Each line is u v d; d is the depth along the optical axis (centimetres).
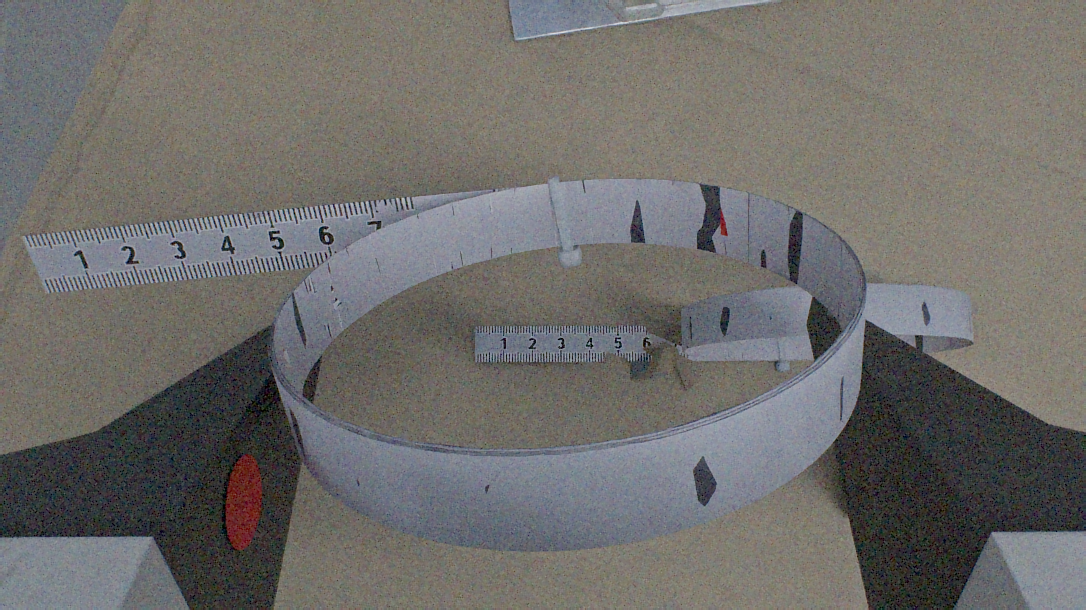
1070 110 30.3
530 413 29.0
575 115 30.3
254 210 29.9
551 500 8.6
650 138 30.2
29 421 29.0
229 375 11.7
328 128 30.3
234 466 10.4
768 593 28.3
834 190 29.9
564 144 30.2
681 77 30.5
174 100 30.4
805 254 13.1
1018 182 29.9
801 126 30.2
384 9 30.8
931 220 29.8
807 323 14.2
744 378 29.1
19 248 29.8
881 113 30.2
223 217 16.2
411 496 9.0
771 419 8.9
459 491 8.7
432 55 30.6
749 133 30.2
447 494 8.8
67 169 30.1
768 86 30.4
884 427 10.8
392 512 9.4
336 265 13.6
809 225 12.8
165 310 29.5
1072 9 30.7
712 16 30.7
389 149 30.2
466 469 8.6
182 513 9.0
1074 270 29.6
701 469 8.7
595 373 29.2
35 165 30.2
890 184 30.0
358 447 9.1
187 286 29.6
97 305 29.5
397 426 29.0
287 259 16.5
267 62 30.6
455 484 8.7
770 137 30.2
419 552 28.5
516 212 15.6
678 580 28.3
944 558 9.2
